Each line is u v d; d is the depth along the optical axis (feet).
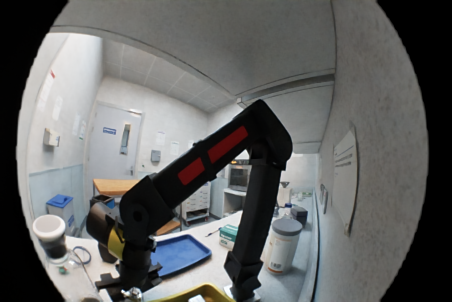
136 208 0.347
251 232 0.589
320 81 0.532
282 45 0.392
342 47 0.198
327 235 0.650
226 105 9.555
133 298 0.289
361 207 0.209
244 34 0.381
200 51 0.497
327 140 1.186
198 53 0.510
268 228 0.624
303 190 4.845
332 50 0.280
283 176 5.803
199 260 1.015
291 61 0.472
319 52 0.336
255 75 0.655
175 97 8.441
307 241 1.280
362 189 0.228
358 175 0.281
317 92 0.641
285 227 0.942
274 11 0.236
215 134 0.537
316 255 0.654
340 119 0.532
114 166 5.213
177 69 5.462
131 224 0.328
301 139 1.902
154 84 6.537
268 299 0.513
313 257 0.647
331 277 0.229
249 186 0.740
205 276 0.841
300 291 0.484
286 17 0.243
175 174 0.454
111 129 5.050
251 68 0.600
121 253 0.290
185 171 0.474
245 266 0.530
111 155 5.083
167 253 1.078
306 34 0.281
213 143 0.527
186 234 1.523
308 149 2.687
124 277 0.276
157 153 7.281
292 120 1.217
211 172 0.506
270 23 0.297
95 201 0.597
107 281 0.186
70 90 1.262
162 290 0.538
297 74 0.551
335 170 0.739
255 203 0.638
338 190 0.590
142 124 6.665
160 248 1.132
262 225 0.606
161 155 7.753
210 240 1.568
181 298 0.452
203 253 1.226
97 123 4.269
